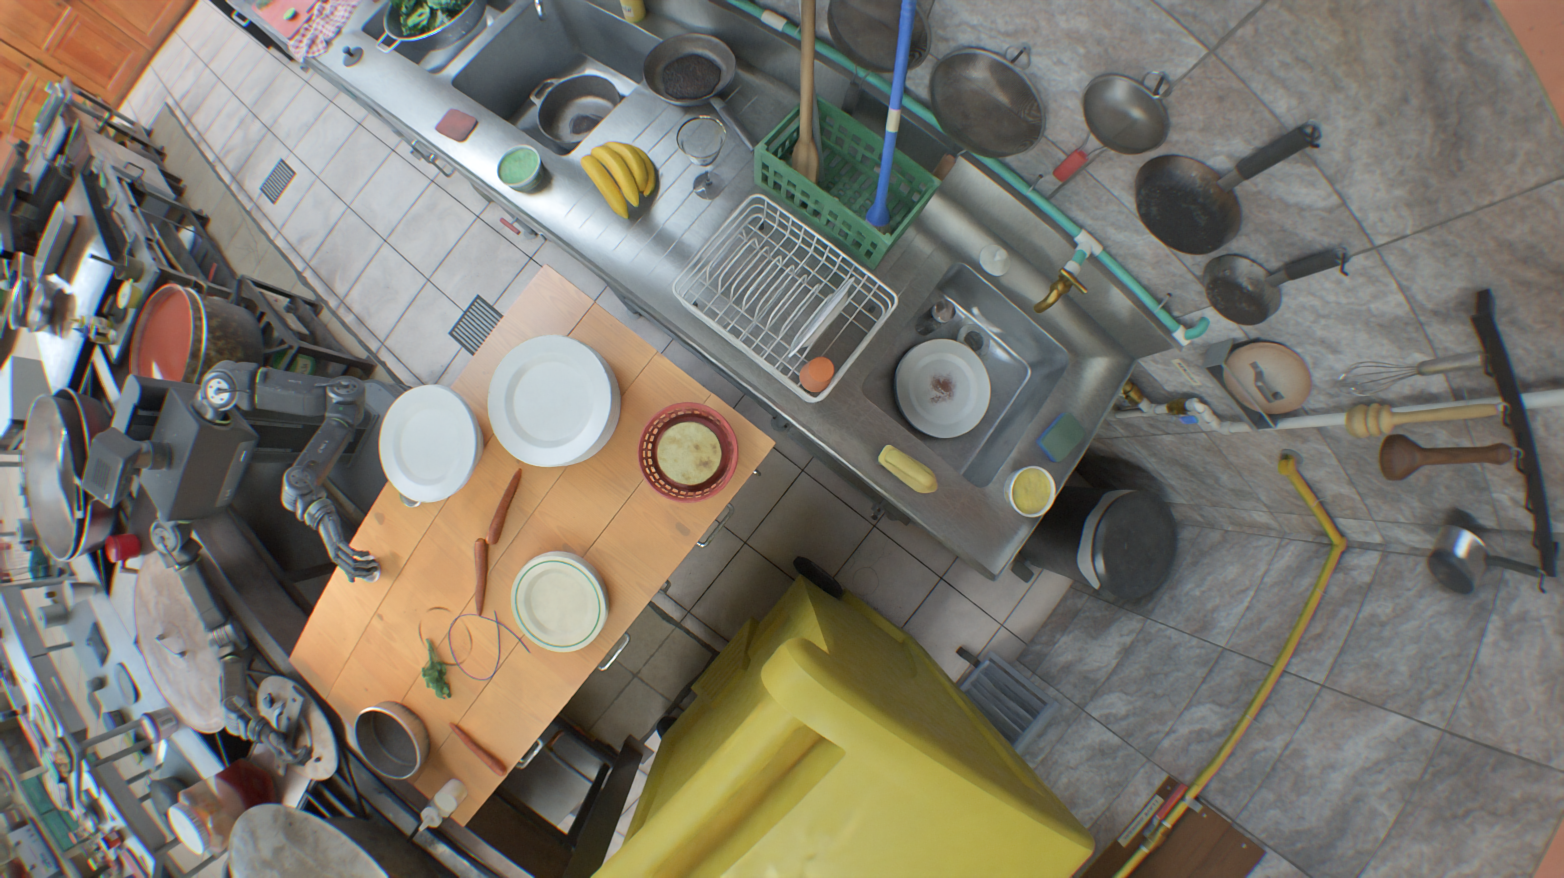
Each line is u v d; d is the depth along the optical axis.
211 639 0.936
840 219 1.034
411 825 1.308
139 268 1.190
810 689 0.701
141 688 1.115
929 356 1.292
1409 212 0.357
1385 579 0.727
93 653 1.723
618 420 1.115
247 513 1.877
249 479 1.885
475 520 1.104
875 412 1.116
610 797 1.582
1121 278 0.916
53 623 1.608
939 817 0.679
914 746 0.692
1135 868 0.859
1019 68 0.698
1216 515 1.389
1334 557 0.885
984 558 1.099
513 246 2.056
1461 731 0.357
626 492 1.107
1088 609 1.775
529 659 1.088
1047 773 1.376
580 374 1.035
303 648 1.085
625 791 1.663
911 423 1.276
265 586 1.261
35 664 1.097
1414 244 0.377
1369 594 0.753
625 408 1.117
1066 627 1.821
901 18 0.708
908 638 1.836
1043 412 1.115
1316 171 0.452
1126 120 0.655
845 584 1.984
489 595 1.095
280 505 1.879
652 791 1.324
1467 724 0.351
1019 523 1.103
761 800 0.788
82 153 1.219
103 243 1.155
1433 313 0.403
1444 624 0.515
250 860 0.642
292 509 0.856
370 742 1.045
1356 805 0.493
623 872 0.710
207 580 0.966
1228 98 0.487
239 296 1.562
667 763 1.474
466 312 2.040
